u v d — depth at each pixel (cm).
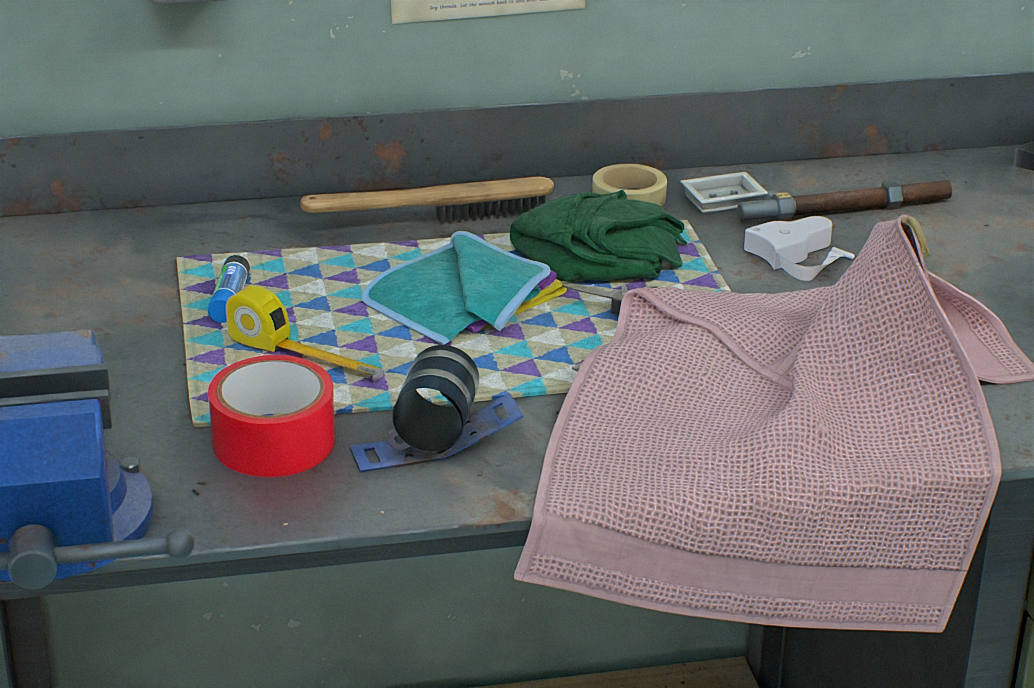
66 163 206.8
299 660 248.4
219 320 187.6
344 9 208.1
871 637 222.6
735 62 219.9
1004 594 180.0
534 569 162.7
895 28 221.7
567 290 194.5
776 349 182.8
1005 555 177.8
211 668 246.3
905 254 172.5
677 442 170.2
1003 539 176.8
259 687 249.2
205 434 171.4
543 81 216.5
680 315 185.0
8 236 204.5
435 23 210.8
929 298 170.7
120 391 177.5
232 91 210.1
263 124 209.0
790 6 217.9
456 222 208.6
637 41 216.4
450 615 249.5
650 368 177.9
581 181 218.0
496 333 186.8
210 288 194.1
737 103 218.6
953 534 169.5
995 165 223.1
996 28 224.1
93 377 148.2
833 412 172.5
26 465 141.8
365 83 212.6
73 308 191.1
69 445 142.4
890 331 175.0
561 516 161.1
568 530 161.4
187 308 190.5
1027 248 204.9
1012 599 180.5
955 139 226.2
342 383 178.4
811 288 196.5
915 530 168.3
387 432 172.0
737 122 219.7
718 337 182.3
